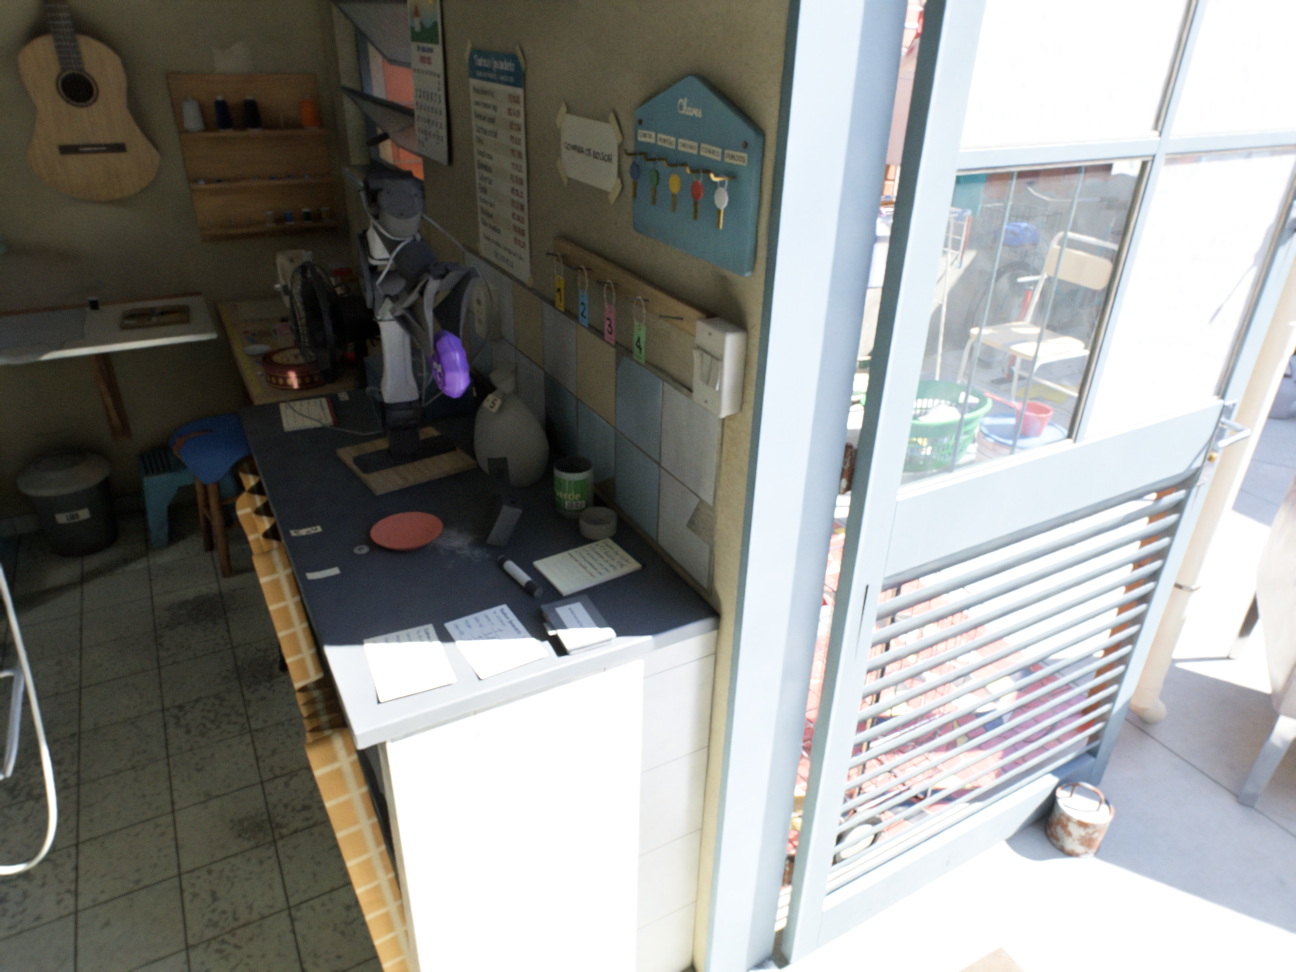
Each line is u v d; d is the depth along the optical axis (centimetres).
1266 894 196.4
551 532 156.8
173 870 194.9
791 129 99.3
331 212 320.0
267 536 172.1
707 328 116.5
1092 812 201.2
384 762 122.2
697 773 151.8
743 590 129.2
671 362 134.4
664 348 135.5
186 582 292.1
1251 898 195.4
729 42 105.3
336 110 303.3
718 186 107.9
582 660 126.2
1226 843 208.5
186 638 266.3
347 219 325.5
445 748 121.3
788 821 161.3
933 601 293.1
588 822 143.1
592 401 162.0
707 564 136.4
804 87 97.8
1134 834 210.2
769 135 102.4
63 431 309.1
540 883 143.7
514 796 132.1
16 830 203.2
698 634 135.9
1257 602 260.0
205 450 274.0
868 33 98.9
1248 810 217.5
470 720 121.4
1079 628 282.0
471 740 123.1
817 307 112.3
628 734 138.7
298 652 177.5
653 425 142.5
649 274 134.8
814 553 132.6
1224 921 190.2
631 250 138.3
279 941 180.6
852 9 96.6
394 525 155.9
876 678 178.7
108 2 266.1
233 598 284.7
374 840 135.9
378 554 149.1
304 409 199.9
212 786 216.1
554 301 169.4
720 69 108.0
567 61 143.9
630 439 151.2
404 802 121.9
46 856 197.2
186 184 295.9
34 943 179.0
